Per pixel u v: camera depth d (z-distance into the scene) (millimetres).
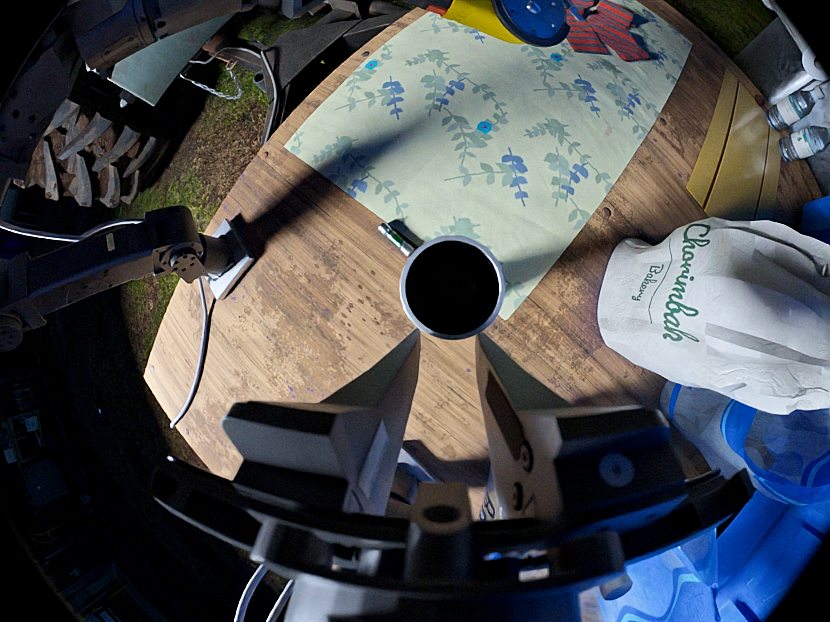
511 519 52
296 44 468
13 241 1254
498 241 352
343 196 374
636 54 296
